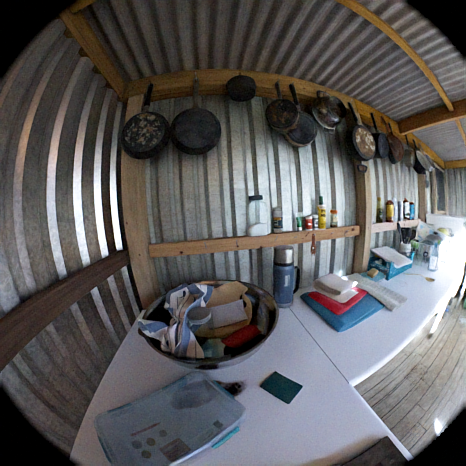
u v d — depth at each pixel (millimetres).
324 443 114
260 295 641
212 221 788
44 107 132
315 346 437
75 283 300
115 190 624
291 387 296
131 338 480
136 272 667
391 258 799
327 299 608
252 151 785
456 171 909
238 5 197
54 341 183
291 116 596
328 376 307
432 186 1105
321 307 607
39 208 219
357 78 524
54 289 216
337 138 858
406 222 1008
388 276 730
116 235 645
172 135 599
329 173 881
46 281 215
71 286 281
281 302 690
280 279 676
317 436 139
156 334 428
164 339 408
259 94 699
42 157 201
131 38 246
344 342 418
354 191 902
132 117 505
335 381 282
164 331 469
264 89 650
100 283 463
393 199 967
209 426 192
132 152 557
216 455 118
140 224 644
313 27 273
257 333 483
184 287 688
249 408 251
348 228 878
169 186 732
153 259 758
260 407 252
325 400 233
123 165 589
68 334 237
